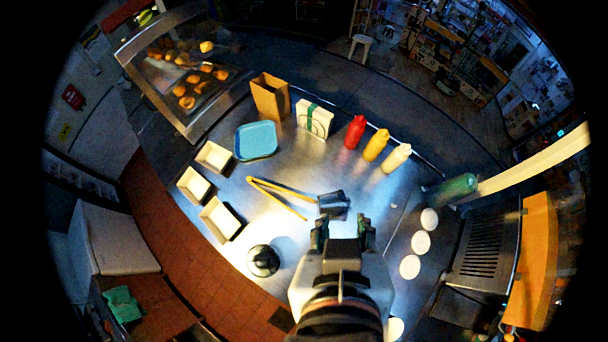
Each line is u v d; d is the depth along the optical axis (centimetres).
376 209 55.9
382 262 12.9
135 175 145.5
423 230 53.4
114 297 33.7
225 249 48.0
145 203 134.2
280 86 58.5
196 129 57.9
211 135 64.1
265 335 100.6
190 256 121.2
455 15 124.4
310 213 54.4
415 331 38.2
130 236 97.6
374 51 263.8
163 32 22.4
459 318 37.0
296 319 10.9
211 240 48.6
